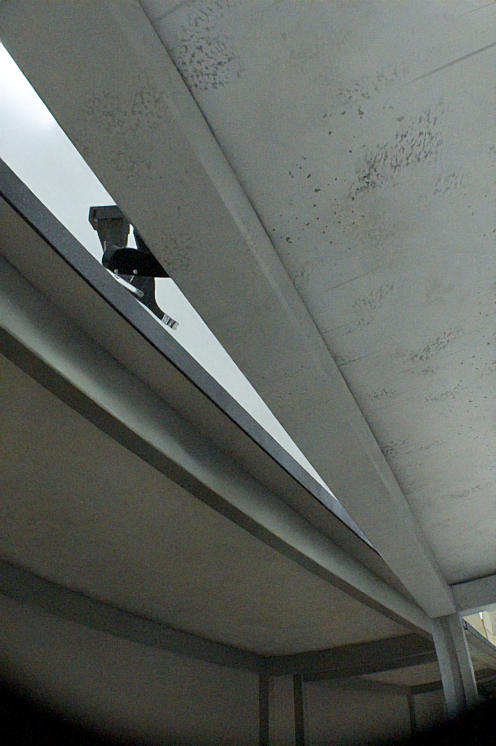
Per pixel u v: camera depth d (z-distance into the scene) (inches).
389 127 5.87
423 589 14.88
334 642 34.62
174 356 11.62
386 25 5.00
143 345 11.08
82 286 9.86
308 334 6.93
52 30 3.85
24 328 8.92
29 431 13.67
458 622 17.41
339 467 8.96
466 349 8.70
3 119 46.94
